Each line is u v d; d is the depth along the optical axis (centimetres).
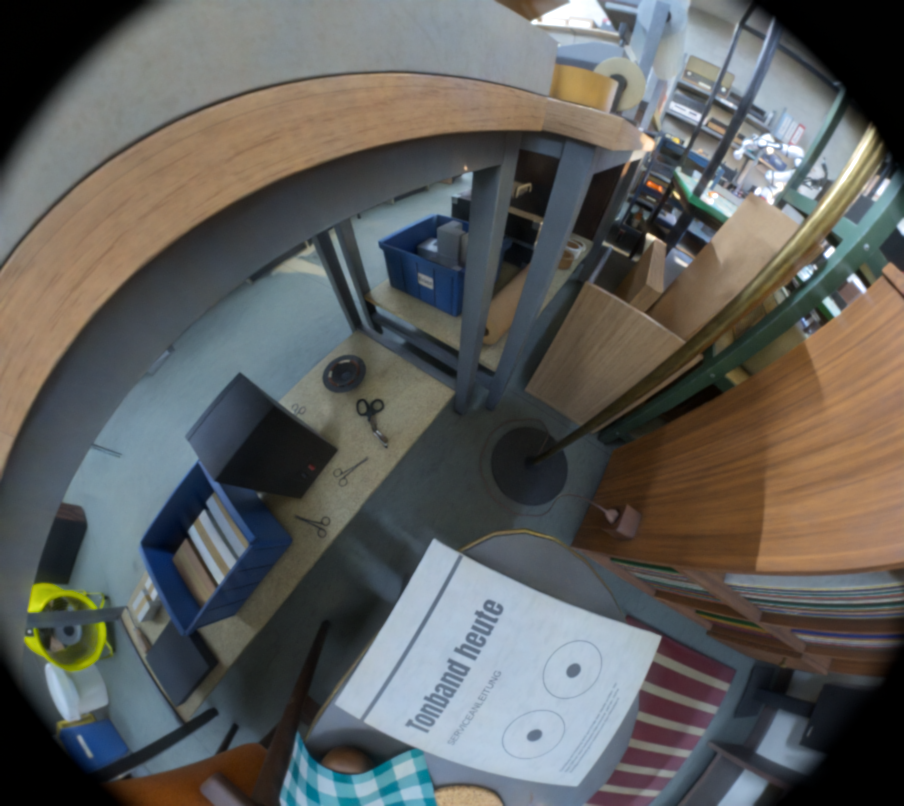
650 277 40.7
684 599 42.6
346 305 73.9
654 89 32.3
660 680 43.5
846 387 9.9
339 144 7.5
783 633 17.5
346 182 10.6
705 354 41.7
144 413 82.9
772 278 10.1
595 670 15.8
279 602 46.8
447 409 86.7
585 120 14.9
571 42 103.5
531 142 20.6
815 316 19.3
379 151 10.5
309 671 34.8
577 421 83.4
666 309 54.6
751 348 28.4
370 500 72.6
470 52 6.8
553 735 12.7
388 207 166.2
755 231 23.2
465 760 11.8
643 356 48.3
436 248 75.0
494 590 19.9
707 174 33.9
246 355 97.4
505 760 11.6
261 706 39.7
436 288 66.6
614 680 15.0
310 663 37.2
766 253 19.8
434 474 76.7
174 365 96.0
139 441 76.2
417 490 74.4
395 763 11.2
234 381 39.9
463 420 85.0
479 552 22.4
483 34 5.9
